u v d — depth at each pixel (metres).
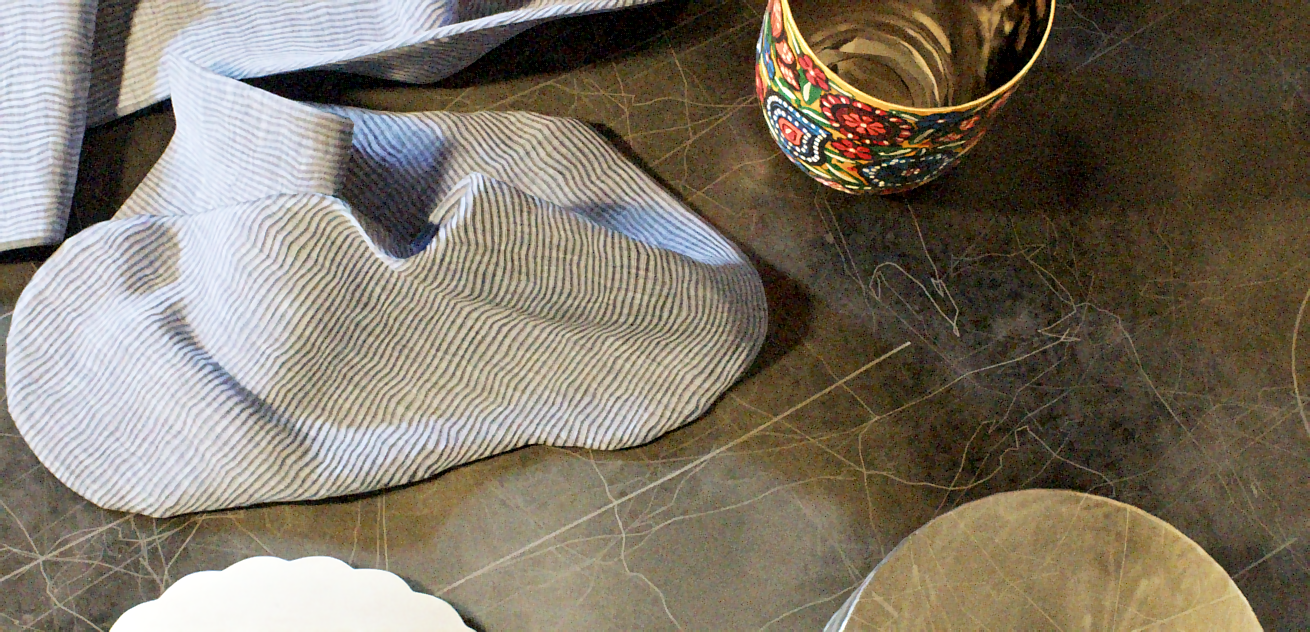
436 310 0.762
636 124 0.799
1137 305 0.797
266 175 0.751
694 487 0.765
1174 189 0.810
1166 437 0.785
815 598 0.759
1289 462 0.786
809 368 0.780
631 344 0.768
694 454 0.768
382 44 0.765
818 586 0.760
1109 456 0.781
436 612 0.739
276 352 0.748
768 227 0.793
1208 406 0.789
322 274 0.749
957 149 0.752
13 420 0.750
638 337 0.765
